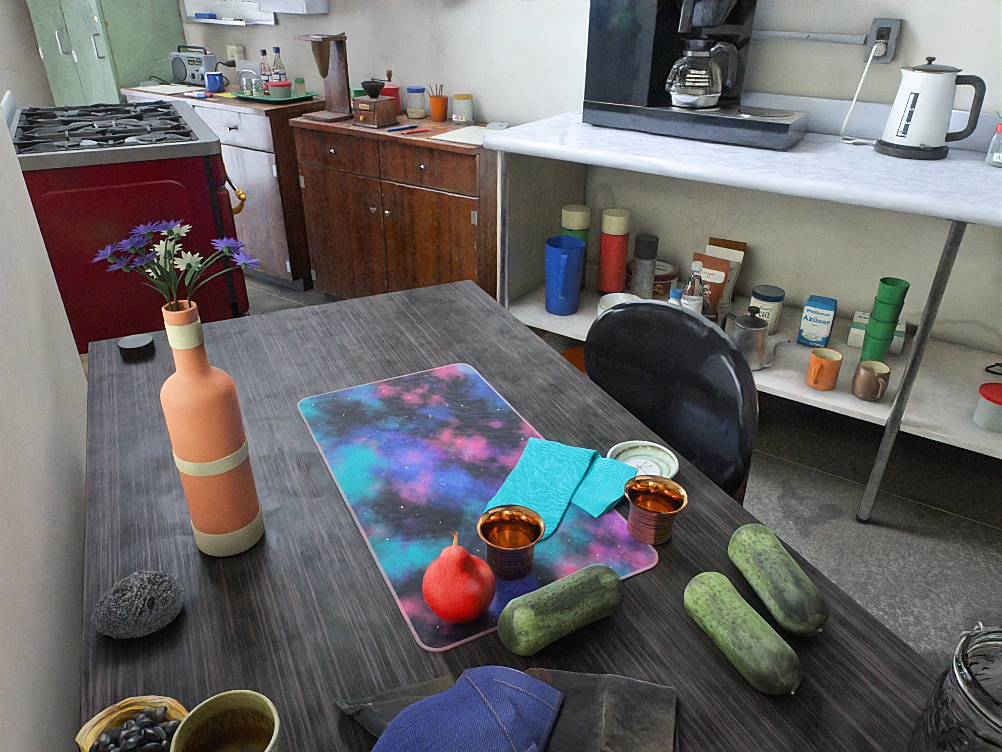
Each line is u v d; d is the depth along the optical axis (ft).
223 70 11.698
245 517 2.713
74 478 3.938
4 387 2.919
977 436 5.907
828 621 2.512
